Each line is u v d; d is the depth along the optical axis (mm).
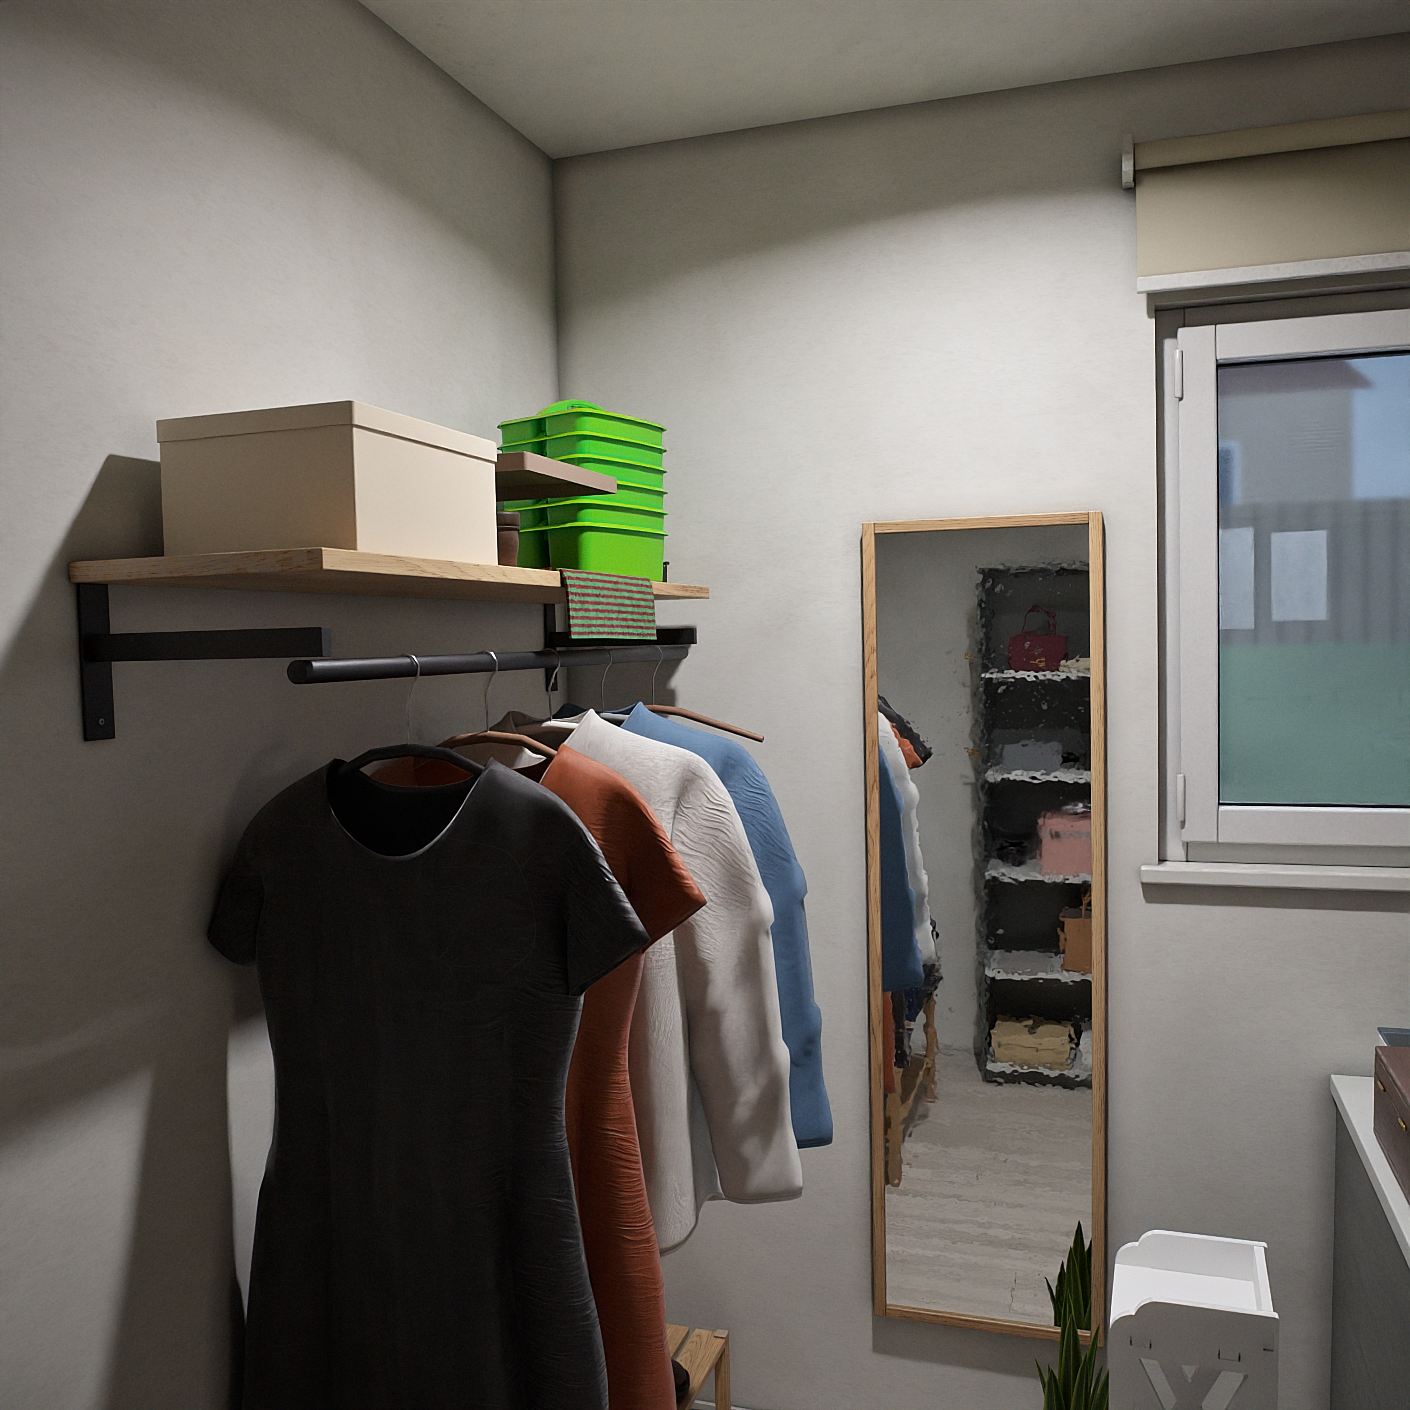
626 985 1576
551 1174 1400
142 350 1414
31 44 1262
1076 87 2134
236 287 1566
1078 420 2168
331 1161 1483
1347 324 2046
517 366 2303
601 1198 1582
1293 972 2111
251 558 1236
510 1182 1407
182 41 1471
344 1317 1484
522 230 2323
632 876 1580
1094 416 2159
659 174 2380
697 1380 2250
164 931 1444
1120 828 2187
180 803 1471
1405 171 1943
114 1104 1368
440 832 1487
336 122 1767
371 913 1421
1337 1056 2097
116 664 1377
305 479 1319
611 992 1571
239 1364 1556
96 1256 1339
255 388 1602
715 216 2351
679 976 1713
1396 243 1954
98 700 1343
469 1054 1369
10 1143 1236
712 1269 2483
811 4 1864
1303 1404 2145
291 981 1474
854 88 2159
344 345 1787
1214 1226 2176
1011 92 2169
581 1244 1417
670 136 2350
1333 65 2007
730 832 1711
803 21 1916
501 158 2244
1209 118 2071
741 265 2340
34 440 1271
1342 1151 2035
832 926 2362
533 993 1389
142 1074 1408
